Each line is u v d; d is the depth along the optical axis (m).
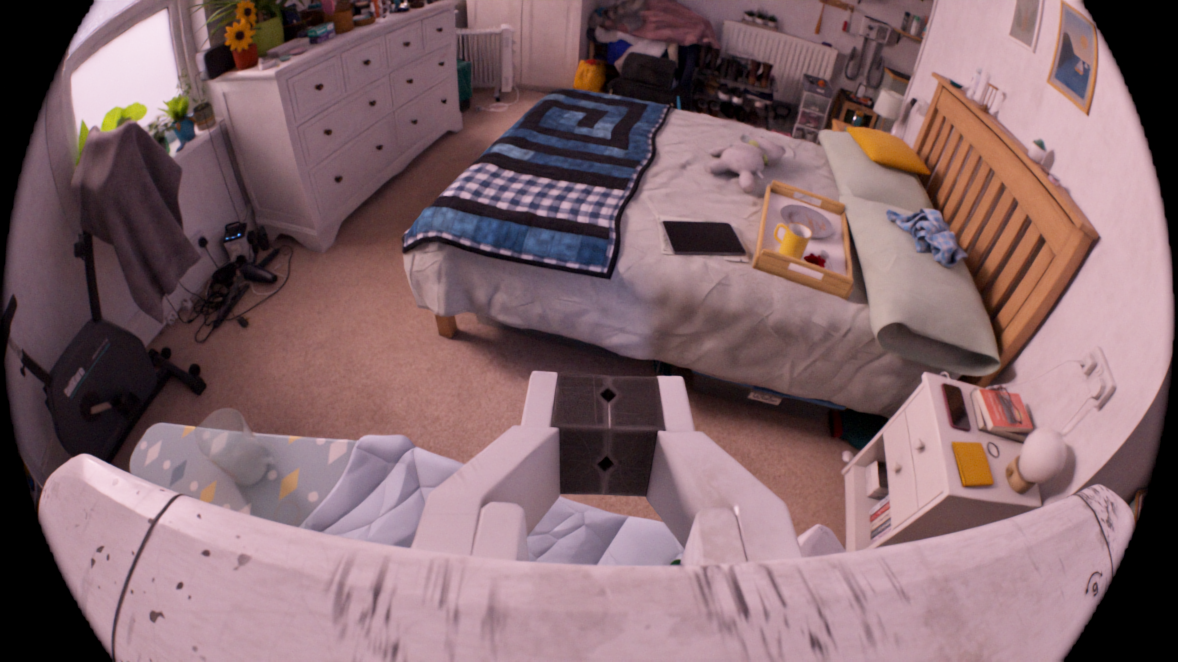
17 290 0.775
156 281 1.248
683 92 3.524
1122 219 0.672
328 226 2.171
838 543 0.285
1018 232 1.187
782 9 3.307
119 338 1.207
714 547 0.056
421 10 2.283
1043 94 1.042
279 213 2.096
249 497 0.500
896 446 1.229
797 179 1.905
